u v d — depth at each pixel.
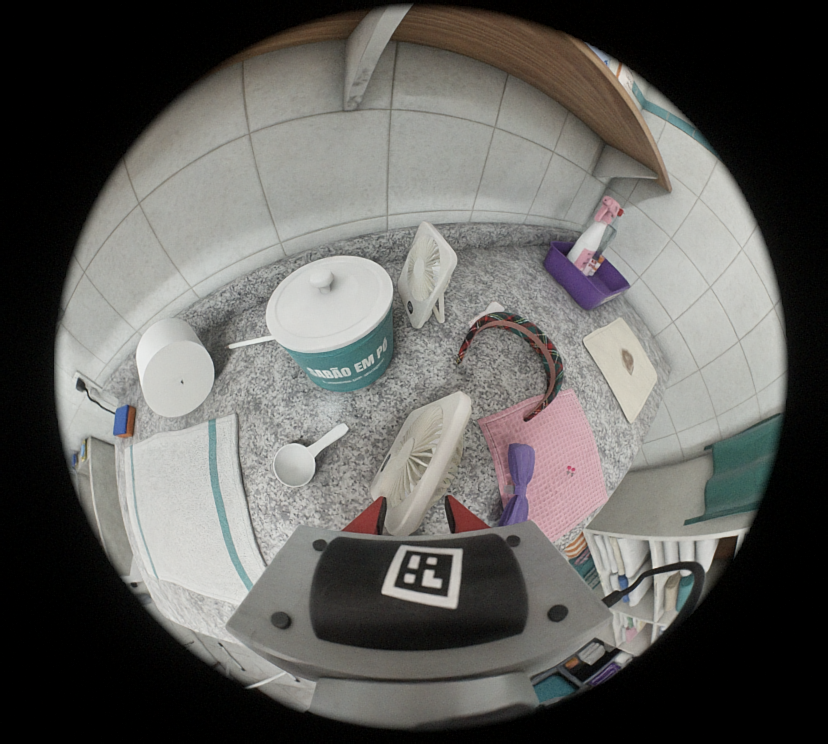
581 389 0.310
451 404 0.148
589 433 0.271
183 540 0.109
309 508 0.196
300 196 0.219
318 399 0.261
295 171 0.180
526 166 0.290
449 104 0.151
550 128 0.193
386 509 0.126
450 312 0.352
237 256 0.237
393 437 0.250
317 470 0.220
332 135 0.155
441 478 0.120
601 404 0.300
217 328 0.294
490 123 0.190
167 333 0.151
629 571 0.278
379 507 0.115
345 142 0.173
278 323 0.174
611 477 0.237
